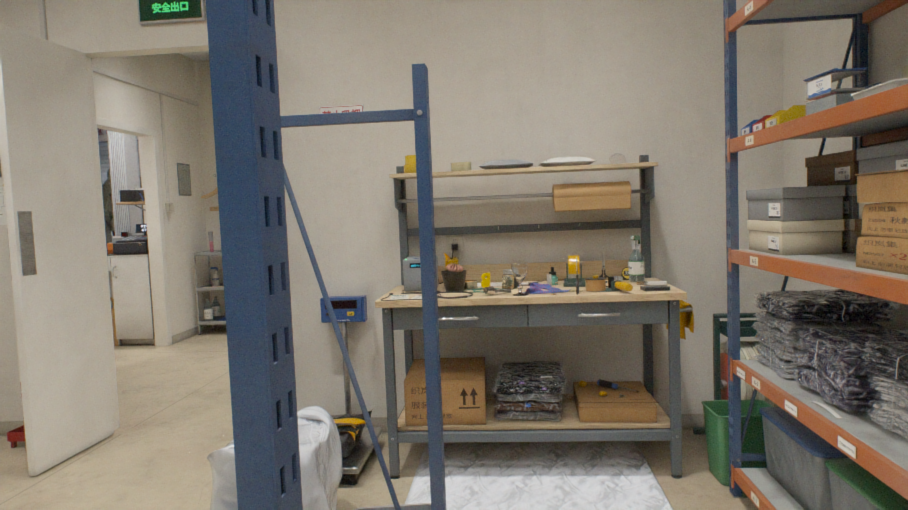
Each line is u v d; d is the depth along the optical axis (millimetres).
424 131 1359
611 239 3112
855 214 1993
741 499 2380
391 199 3192
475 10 3094
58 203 3047
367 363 3261
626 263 3078
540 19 3070
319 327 3270
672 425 2570
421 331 3225
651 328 3045
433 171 3165
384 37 3141
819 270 1674
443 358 3097
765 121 2081
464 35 3107
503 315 2601
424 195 1369
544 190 3124
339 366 3274
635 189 2897
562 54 3072
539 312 2588
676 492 2459
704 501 2376
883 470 1413
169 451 3119
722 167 3043
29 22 3294
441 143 3152
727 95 2320
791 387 1993
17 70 2828
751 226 2268
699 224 3071
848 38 2413
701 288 3090
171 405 3902
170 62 6006
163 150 5823
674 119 3048
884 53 2189
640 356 3138
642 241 3022
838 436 1598
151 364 5058
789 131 1823
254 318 432
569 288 2757
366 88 3166
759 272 3061
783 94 2992
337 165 3205
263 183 434
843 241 2046
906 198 1395
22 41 2861
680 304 2720
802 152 2821
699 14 3006
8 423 3449
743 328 2769
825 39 2585
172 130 6000
